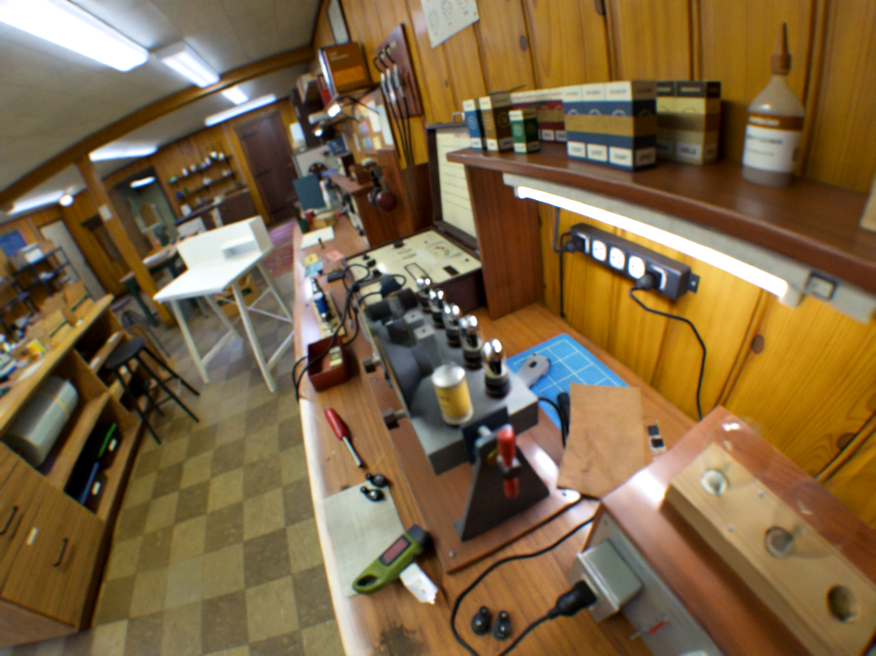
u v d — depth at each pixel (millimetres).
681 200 240
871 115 158
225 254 2079
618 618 315
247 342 2702
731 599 182
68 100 1389
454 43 751
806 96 206
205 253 2226
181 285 1947
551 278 849
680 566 220
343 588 420
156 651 833
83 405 1639
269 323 2886
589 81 464
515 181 483
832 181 216
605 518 290
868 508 235
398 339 553
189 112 3418
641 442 509
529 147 473
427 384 469
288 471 1549
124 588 1053
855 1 125
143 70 1630
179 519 1371
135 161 4681
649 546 244
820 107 198
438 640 345
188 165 5173
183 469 1653
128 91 1825
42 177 2152
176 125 3763
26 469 927
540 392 659
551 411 615
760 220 182
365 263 1118
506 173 495
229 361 2519
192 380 2414
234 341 2773
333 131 3417
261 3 1480
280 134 5603
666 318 534
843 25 143
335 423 675
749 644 150
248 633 916
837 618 132
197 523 1346
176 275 3448
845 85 167
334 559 464
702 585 200
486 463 351
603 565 275
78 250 4739
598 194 341
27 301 3304
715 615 178
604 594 253
